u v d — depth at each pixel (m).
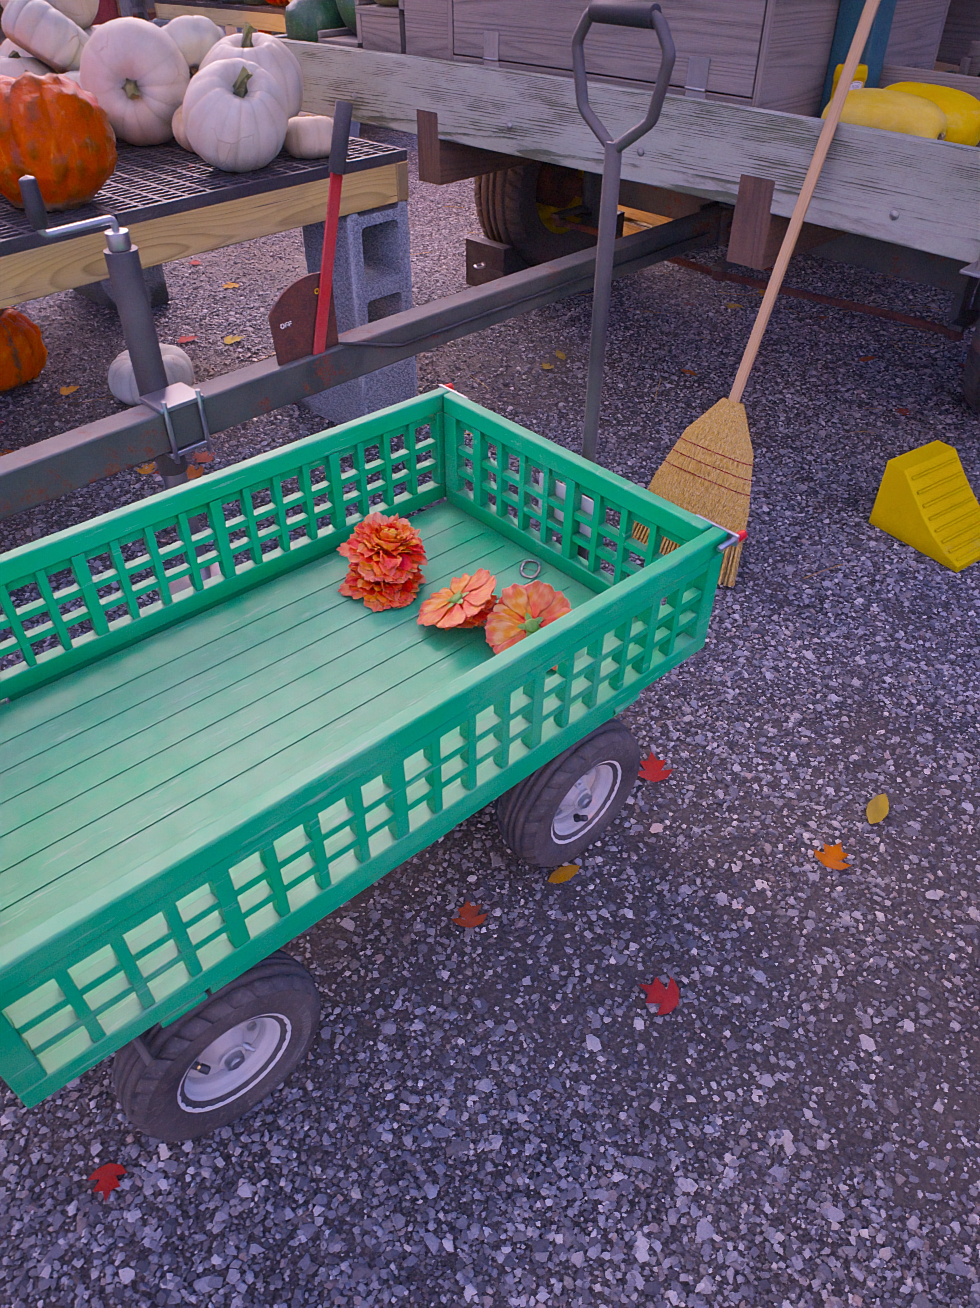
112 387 2.604
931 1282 0.982
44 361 2.723
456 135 2.303
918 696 1.719
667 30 0.959
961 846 1.452
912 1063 1.178
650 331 3.096
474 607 1.269
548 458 1.330
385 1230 1.030
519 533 1.467
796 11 1.712
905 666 1.782
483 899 1.377
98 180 1.714
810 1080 1.165
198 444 1.687
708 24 1.761
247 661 1.263
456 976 1.280
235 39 2.124
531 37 2.054
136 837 1.031
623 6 0.974
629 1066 1.179
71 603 1.916
